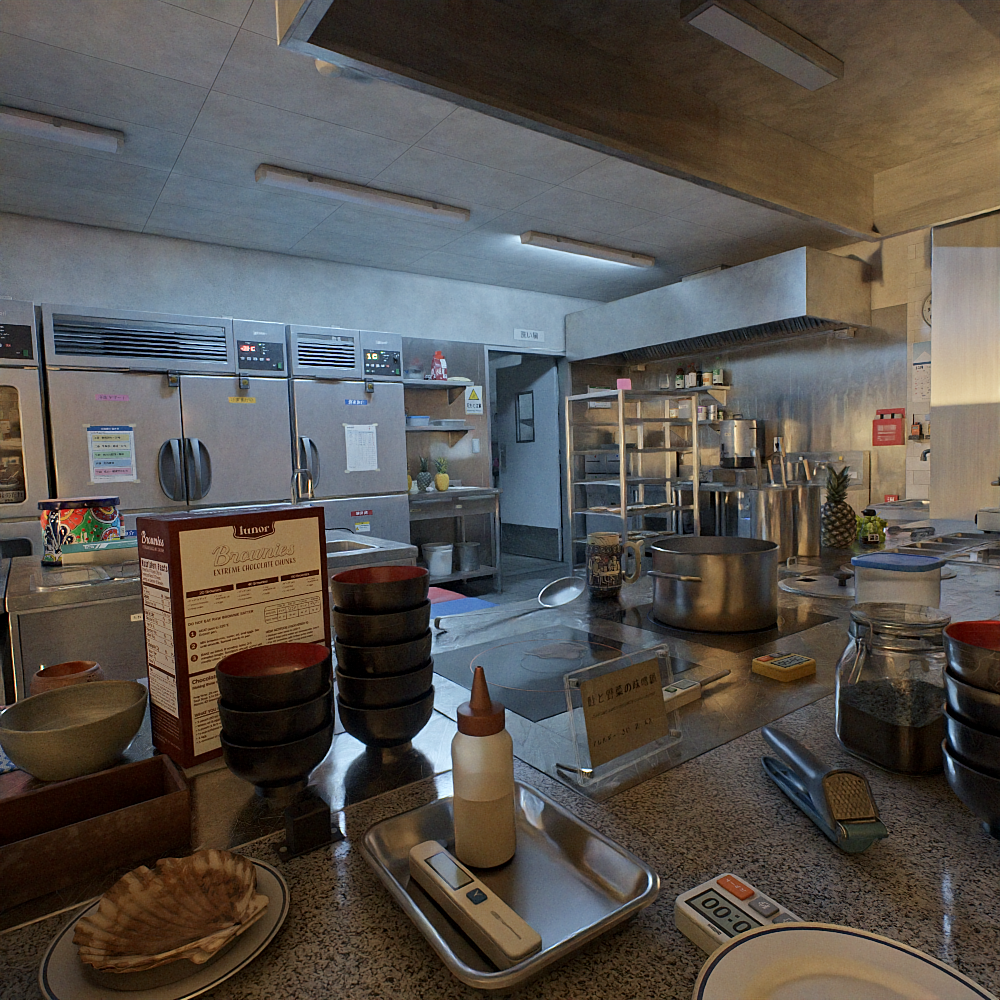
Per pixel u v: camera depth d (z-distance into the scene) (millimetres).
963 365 2688
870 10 1742
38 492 3266
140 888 494
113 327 3434
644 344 5541
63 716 814
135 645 1893
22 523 3233
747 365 5775
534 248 4833
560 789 673
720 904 469
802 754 623
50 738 695
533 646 1170
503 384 7239
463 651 1155
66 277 4002
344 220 4132
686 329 5184
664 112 2033
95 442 3399
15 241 3851
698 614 1225
